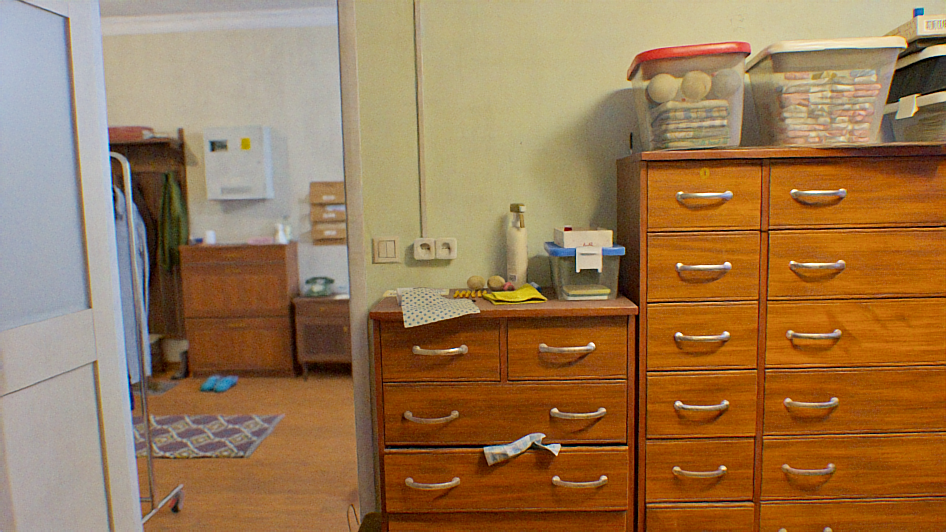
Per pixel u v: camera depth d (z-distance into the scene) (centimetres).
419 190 220.4
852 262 180.9
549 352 183.5
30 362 189.7
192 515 293.5
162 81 523.0
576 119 216.1
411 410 186.7
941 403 185.0
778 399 186.5
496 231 221.1
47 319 197.5
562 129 216.6
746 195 180.4
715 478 189.7
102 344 221.7
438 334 184.0
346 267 534.9
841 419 186.5
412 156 219.2
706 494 190.3
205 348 514.4
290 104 521.7
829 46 168.0
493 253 221.9
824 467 188.3
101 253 221.9
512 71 215.1
